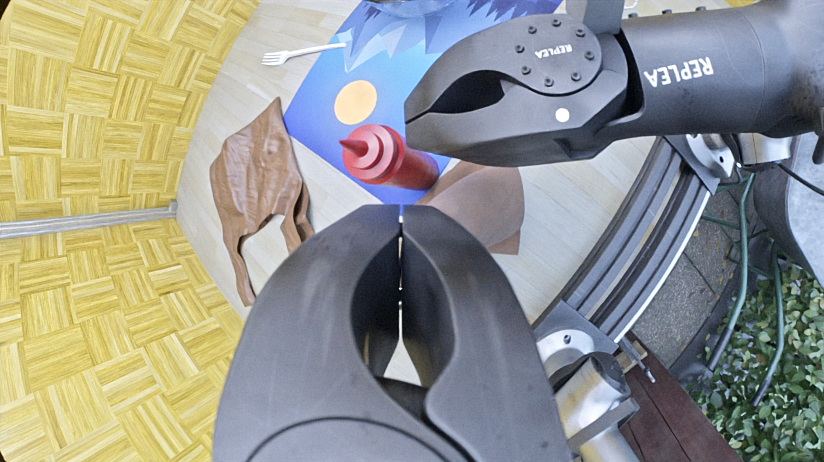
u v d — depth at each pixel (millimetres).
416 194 373
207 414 285
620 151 287
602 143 118
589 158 140
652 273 264
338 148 397
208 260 551
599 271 282
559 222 327
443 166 358
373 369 86
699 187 224
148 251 435
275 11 409
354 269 61
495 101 144
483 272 63
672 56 53
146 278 382
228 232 491
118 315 262
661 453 334
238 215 483
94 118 216
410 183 277
